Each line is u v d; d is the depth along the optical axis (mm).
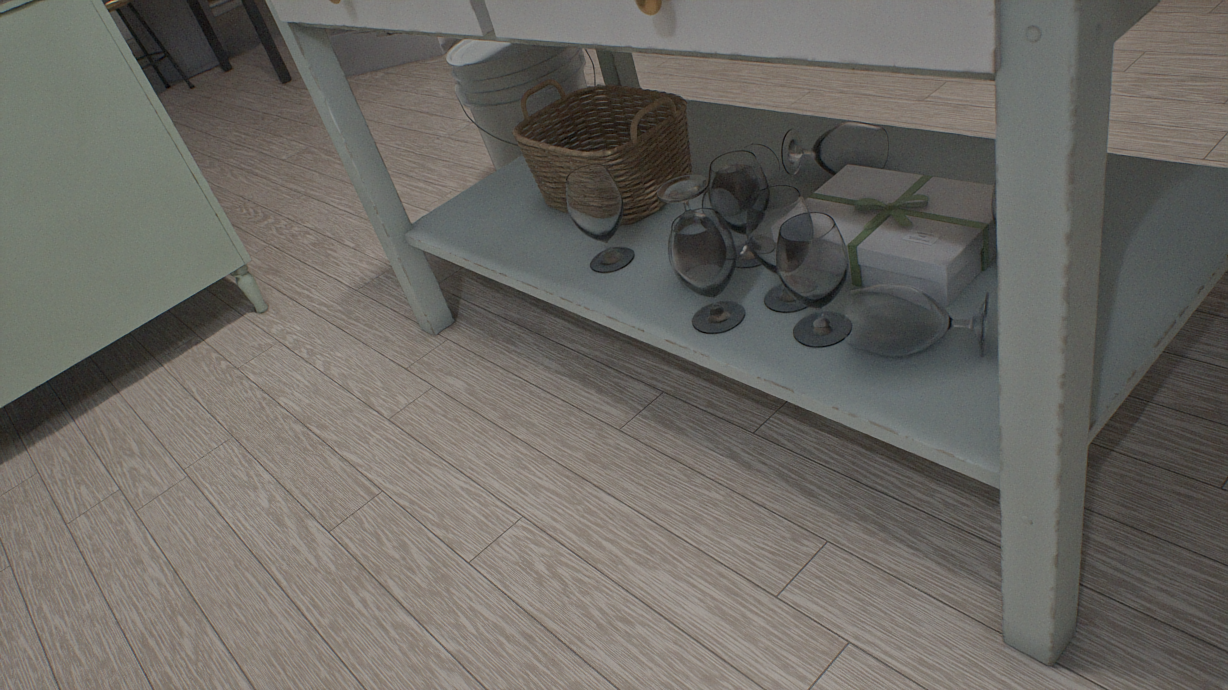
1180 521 1020
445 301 1792
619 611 1137
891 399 982
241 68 4270
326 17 1299
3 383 1777
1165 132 1657
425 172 2531
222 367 1946
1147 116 1718
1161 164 1191
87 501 1675
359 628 1236
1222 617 920
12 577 1551
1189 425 1121
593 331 1658
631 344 1592
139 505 1617
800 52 699
